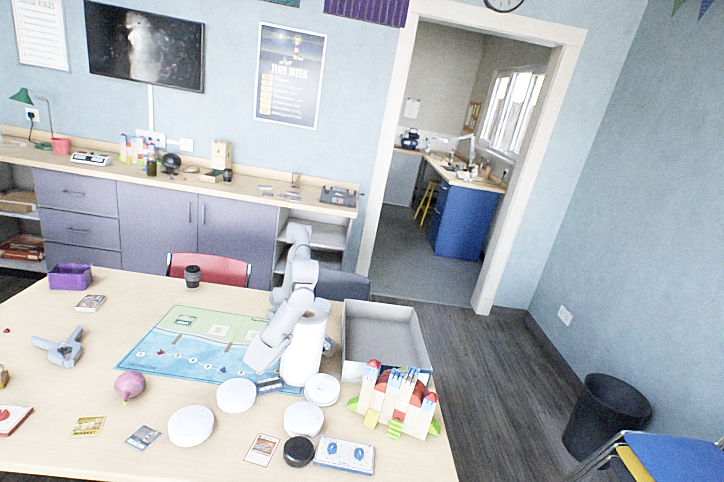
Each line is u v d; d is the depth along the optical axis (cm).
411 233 515.0
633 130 248.2
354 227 311.0
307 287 105.1
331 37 258.8
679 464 139.7
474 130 572.3
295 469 95.1
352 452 100.5
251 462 94.7
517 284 333.4
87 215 249.7
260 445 99.4
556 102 275.1
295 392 118.1
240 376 120.2
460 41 593.4
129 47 253.0
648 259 220.2
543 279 325.0
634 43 260.1
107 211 248.9
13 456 86.3
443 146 653.0
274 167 291.6
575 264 285.5
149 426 99.0
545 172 296.2
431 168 668.0
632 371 219.0
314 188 288.7
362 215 307.2
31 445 89.2
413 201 679.3
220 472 91.1
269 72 265.0
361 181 296.7
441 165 506.0
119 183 242.0
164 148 285.0
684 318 192.6
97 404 102.4
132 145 262.7
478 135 560.7
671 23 230.9
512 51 474.1
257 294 166.4
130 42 251.9
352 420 112.3
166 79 260.7
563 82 270.1
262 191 257.9
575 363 268.2
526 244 319.1
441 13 252.0
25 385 103.9
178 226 253.5
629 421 189.6
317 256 305.3
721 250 179.5
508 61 482.0
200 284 165.9
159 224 252.8
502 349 296.2
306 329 112.4
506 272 328.8
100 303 140.0
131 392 103.0
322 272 192.7
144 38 251.2
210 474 90.3
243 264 186.0
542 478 194.6
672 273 203.3
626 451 150.9
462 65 606.3
